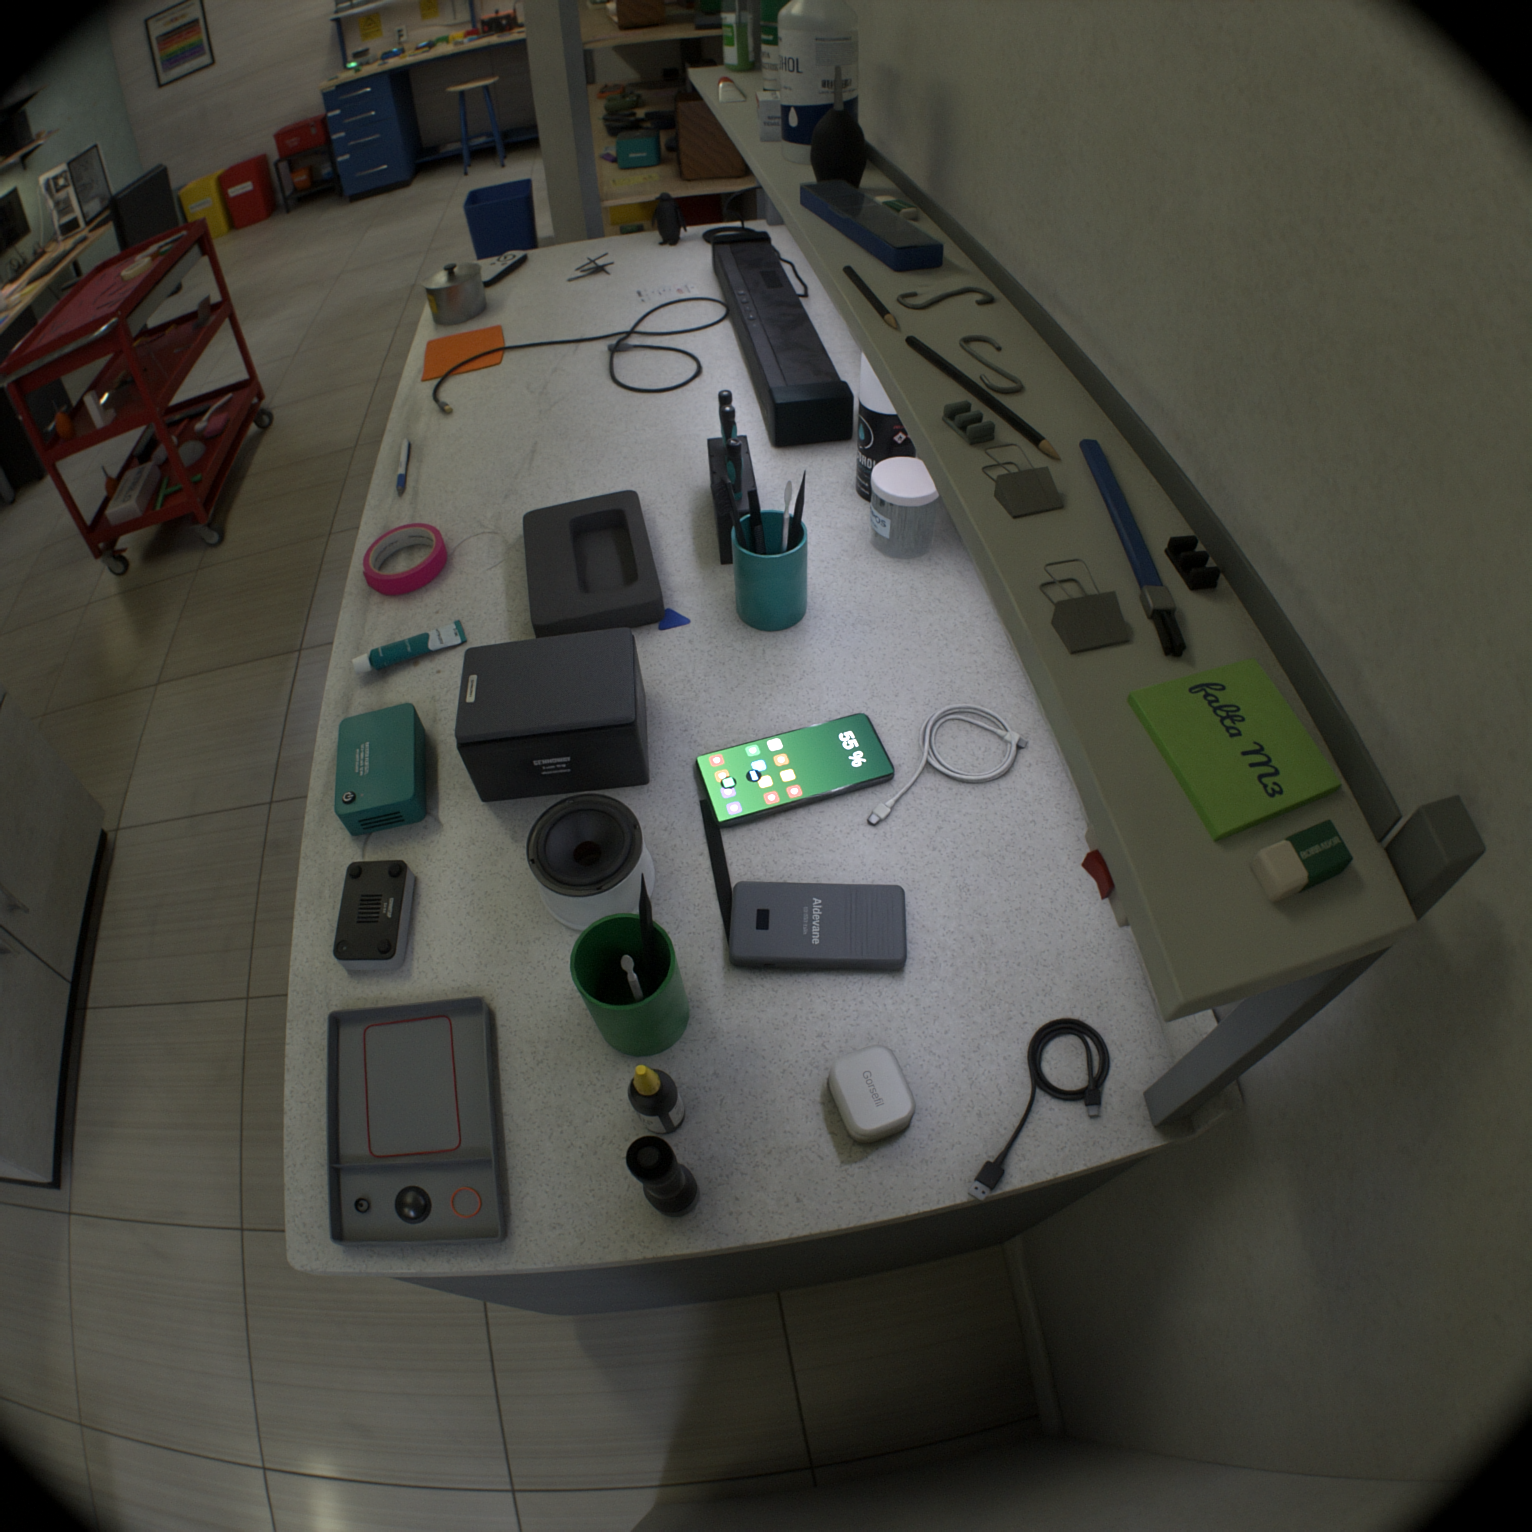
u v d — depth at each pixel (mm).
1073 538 440
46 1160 1183
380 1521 955
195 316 2321
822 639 882
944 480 478
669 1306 1209
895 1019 659
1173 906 318
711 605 915
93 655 2104
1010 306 602
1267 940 307
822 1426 1086
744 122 969
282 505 2420
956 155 783
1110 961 675
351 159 4142
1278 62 307
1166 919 315
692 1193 558
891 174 784
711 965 690
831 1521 775
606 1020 594
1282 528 461
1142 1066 622
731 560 945
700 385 1173
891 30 830
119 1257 1182
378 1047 650
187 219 4413
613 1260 558
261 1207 1276
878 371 562
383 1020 663
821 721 823
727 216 2604
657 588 888
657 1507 990
